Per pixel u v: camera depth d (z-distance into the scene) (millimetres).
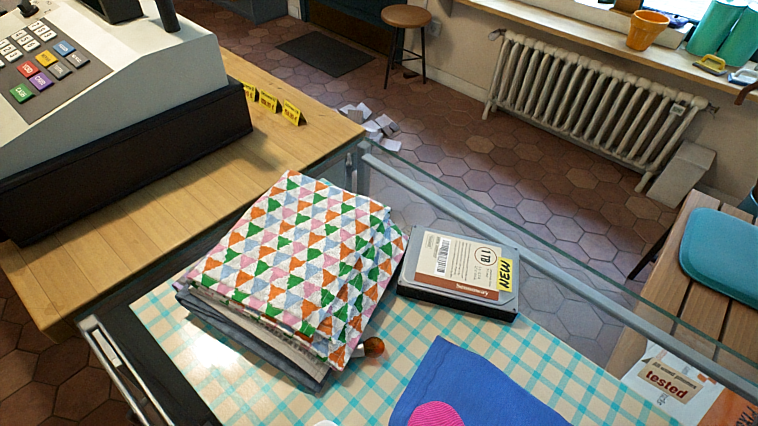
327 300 439
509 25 2245
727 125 1823
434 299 493
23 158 486
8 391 1284
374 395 422
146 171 604
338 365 420
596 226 1900
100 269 514
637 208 1997
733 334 1032
